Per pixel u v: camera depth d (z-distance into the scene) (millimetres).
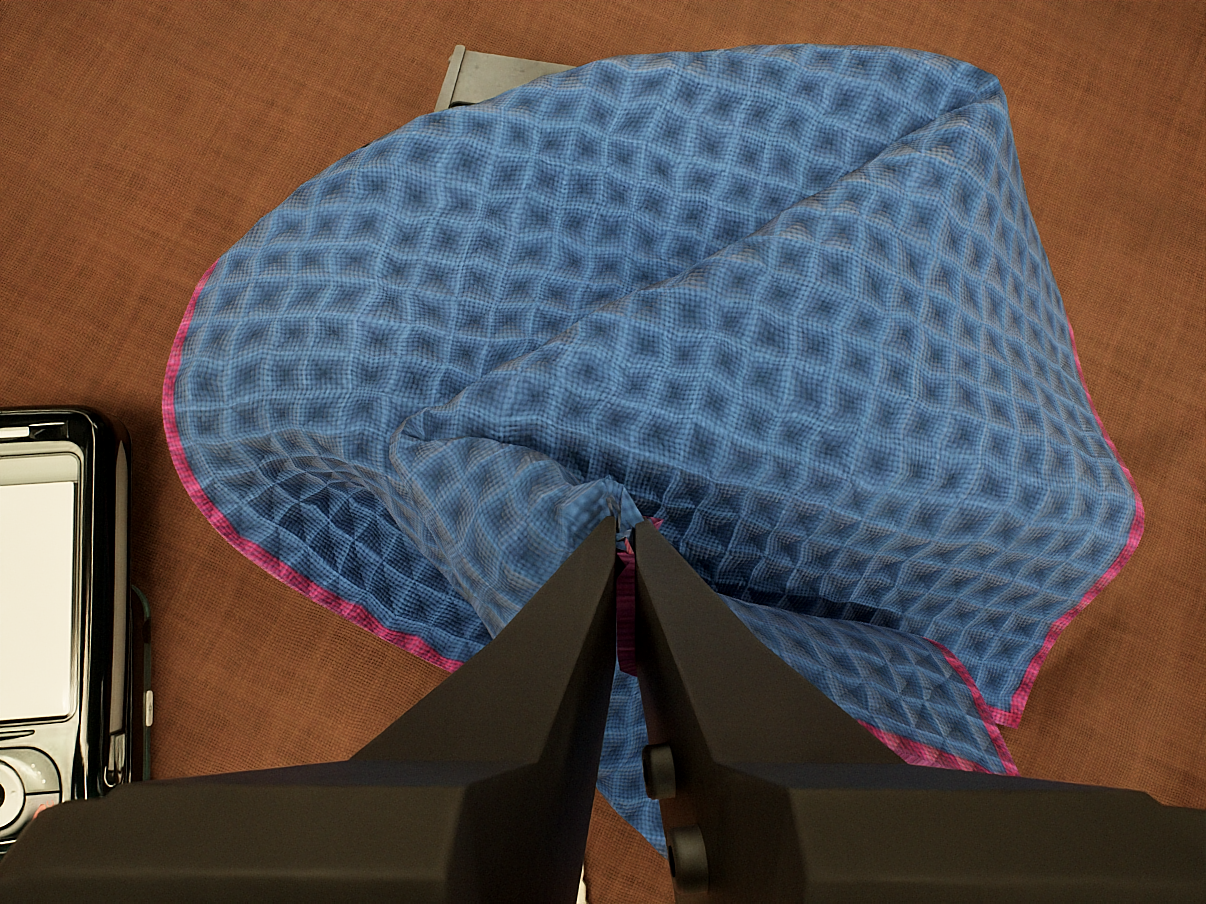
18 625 177
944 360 170
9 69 219
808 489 166
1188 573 215
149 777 192
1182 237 229
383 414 165
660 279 183
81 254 213
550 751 76
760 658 86
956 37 235
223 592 202
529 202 180
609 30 230
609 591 107
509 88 196
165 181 217
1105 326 224
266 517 185
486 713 78
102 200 215
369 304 169
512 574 136
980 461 168
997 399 173
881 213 167
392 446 153
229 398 166
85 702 176
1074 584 188
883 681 152
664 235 185
